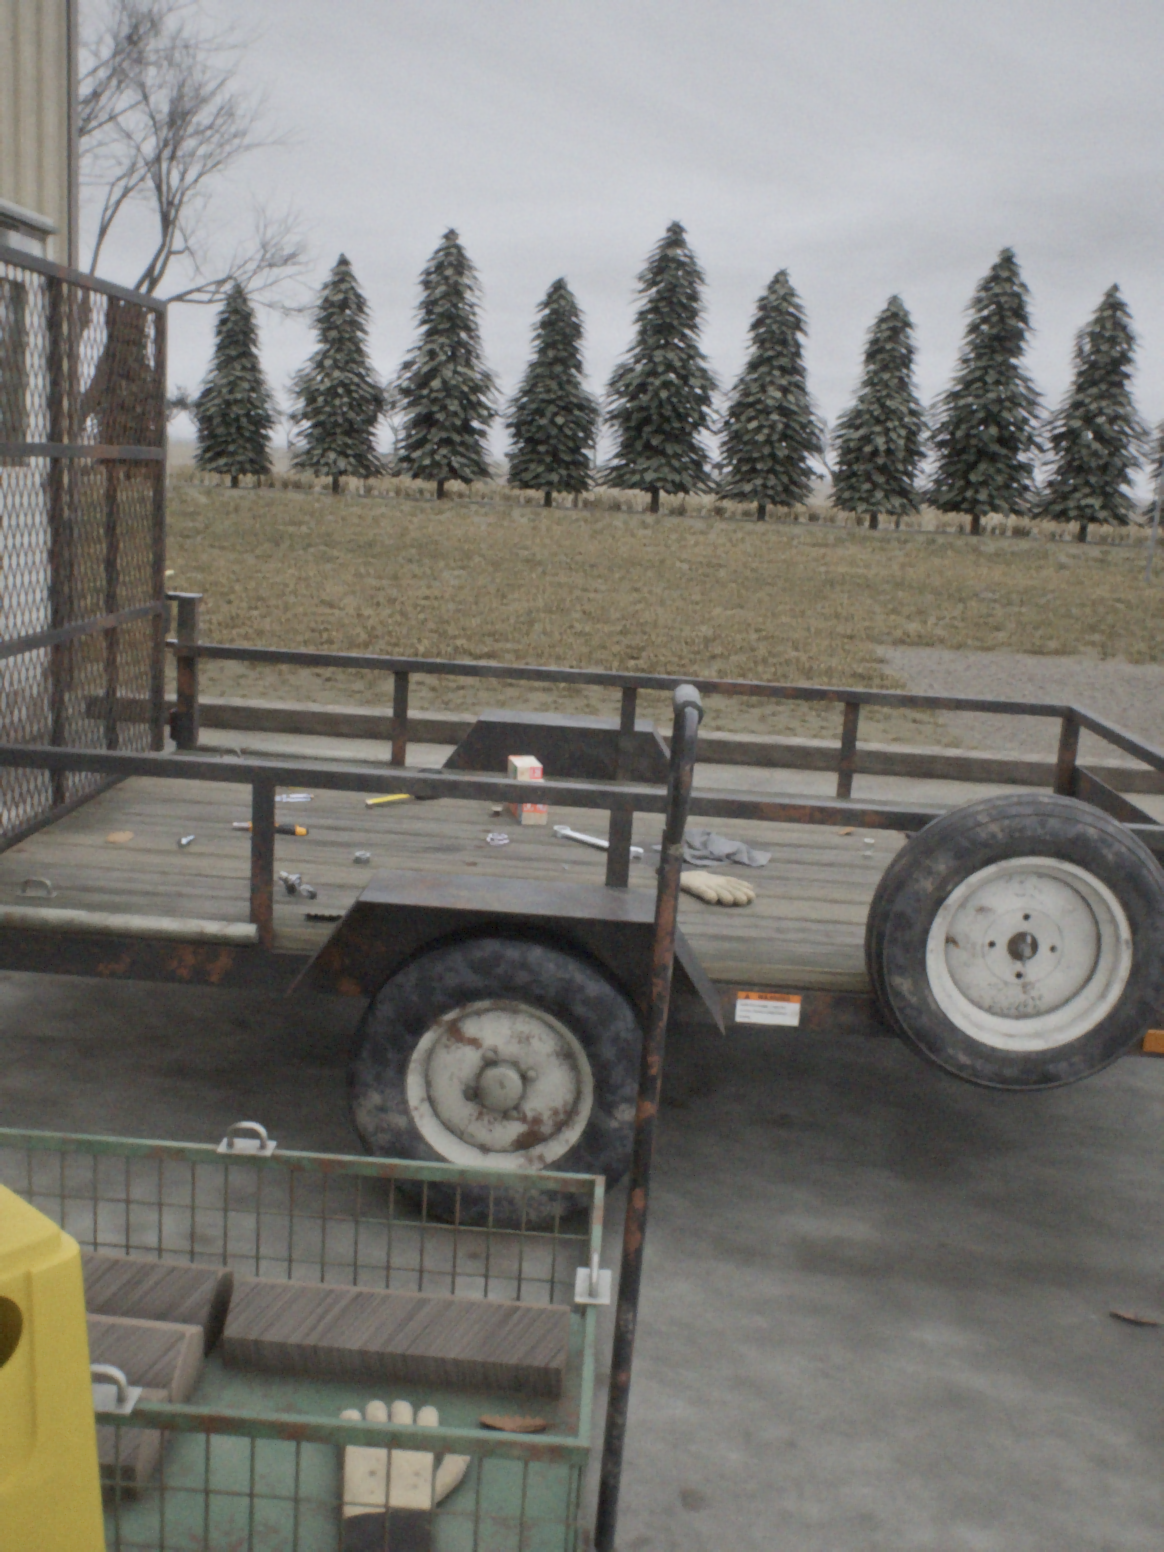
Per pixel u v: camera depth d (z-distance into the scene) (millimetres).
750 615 13358
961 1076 2518
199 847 3162
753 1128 3039
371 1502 1446
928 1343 2316
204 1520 1336
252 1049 3272
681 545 24337
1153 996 2468
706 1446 2037
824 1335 2320
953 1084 3330
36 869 2934
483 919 2601
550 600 13493
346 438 42620
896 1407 2151
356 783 2596
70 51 6277
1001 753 6913
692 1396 2145
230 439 43441
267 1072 3157
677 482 42205
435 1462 1313
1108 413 41615
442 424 41974
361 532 22256
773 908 2992
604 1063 2481
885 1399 2167
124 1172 2690
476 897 2464
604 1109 2500
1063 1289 2499
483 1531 1452
